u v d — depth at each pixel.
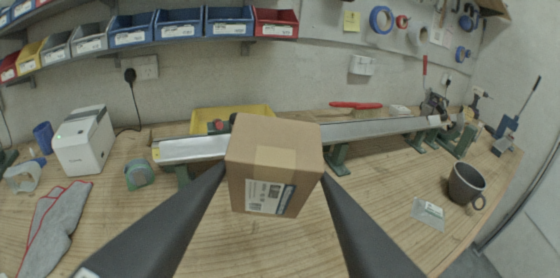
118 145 0.509
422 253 0.303
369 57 0.753
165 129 0.608
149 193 0.387
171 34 0.372
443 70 0.986
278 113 0.766
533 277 0.420
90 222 0.285
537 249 0.486
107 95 0.525
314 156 0.128
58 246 0.196
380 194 0.447
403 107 0.864
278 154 0.126
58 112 0.462
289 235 0.348
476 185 0.401
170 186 0.415
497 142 0.662
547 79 0.498
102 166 0.412
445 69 0.988
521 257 0.611
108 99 0.532
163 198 0.383
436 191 0.455
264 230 0.353
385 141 0.662
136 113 0.596
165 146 0.374
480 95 1.000
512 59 0.756
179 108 0.646
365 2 0.620
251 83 0.686
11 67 0.199
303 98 0.784
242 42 0.589
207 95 0.657
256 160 0.121
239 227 0.353
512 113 0.837
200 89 0.638
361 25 0.668
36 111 0.410
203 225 0.346
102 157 0.417
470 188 0.356
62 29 0.346
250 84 0.687
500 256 0.814
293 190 0.139
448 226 0.352
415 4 0.674
